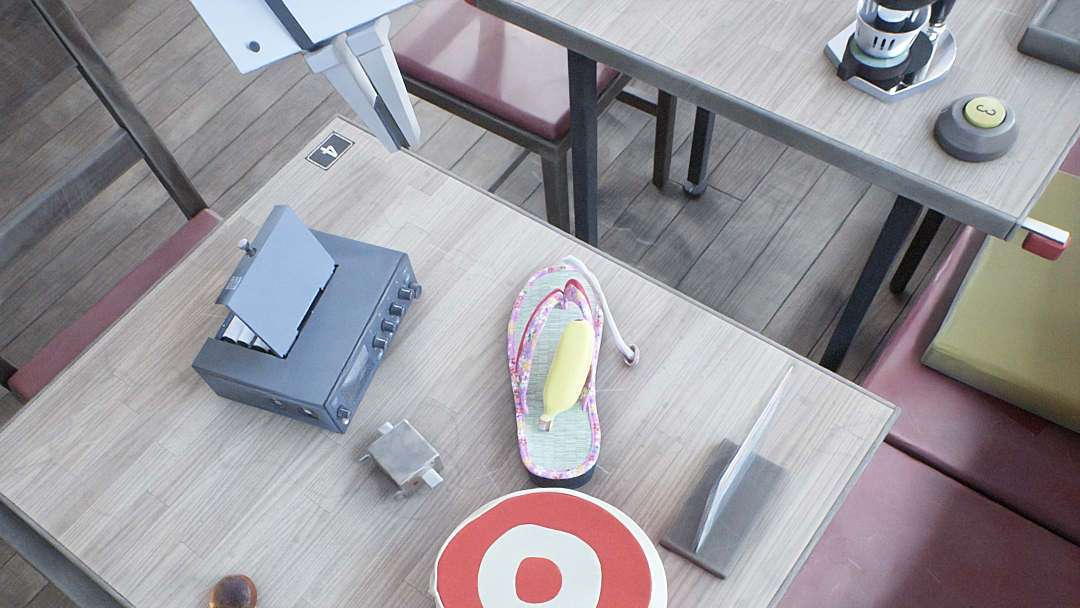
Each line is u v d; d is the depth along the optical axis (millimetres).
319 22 445
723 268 1640
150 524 726
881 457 988
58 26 965
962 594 914
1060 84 852
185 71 1998
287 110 1916
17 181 1890
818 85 877
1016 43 880
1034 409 979
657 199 1724
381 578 689
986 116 801
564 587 604
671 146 1651
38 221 1064
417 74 1315
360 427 750
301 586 691
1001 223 796
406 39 1330
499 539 620
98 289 1741
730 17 929
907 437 996
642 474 709
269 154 1863
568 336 680
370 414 754
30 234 1065
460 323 788
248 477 737
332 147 894
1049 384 955
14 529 767
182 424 765
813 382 733
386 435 710
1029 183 803
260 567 701
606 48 930
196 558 709
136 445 760
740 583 663
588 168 1224
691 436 720
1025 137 827
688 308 775
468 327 785
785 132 869
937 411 1007
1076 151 1152
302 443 747
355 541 704
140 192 1846
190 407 772
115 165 1105
